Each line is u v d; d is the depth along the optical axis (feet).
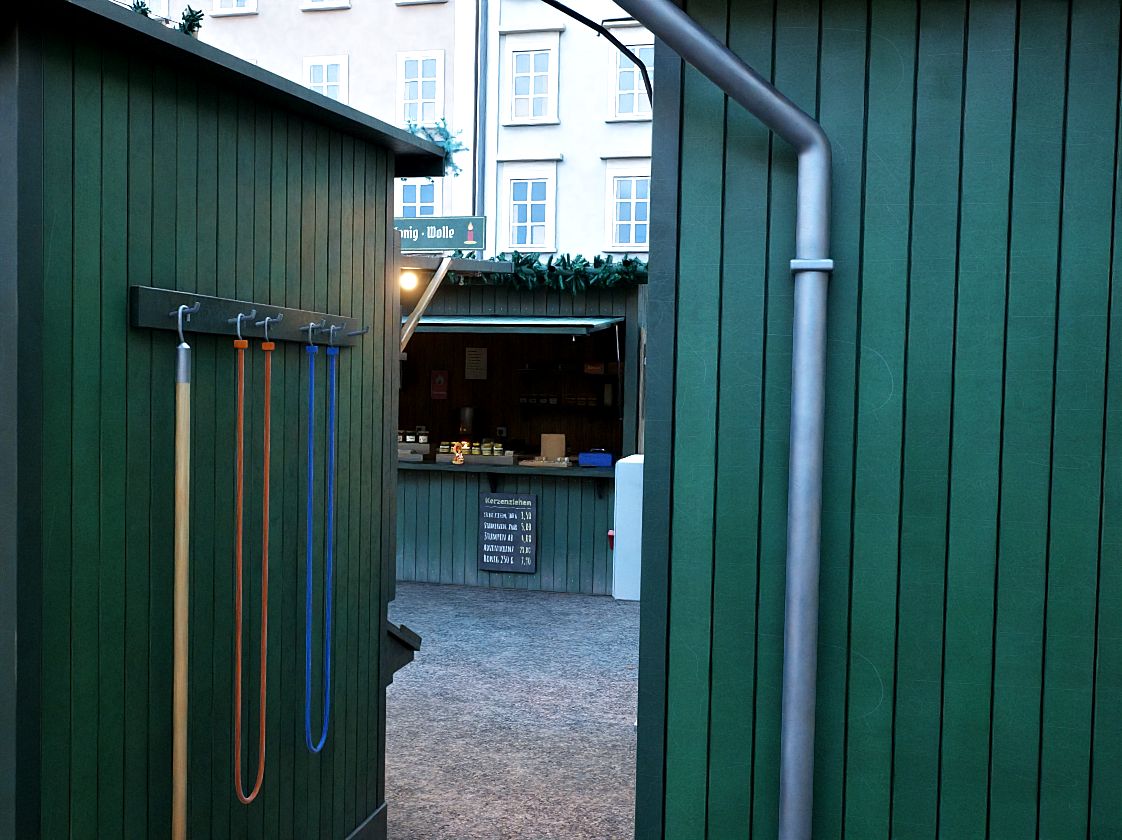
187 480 7.012
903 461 5.790
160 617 7.123
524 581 24.932
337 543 9.758
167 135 7.040
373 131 9.624
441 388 32.886
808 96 5.837
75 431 6.249
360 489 10.233
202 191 7.463
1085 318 5.549
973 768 5.745
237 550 7.738
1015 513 5.660
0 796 5.872
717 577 6.036
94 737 6.503
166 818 7.263
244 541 8.152
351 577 10.082
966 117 5.650
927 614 5.779
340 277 9.661
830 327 5.848
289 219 8.694
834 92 5.804
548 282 23.593
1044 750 5.662
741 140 5.929
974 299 5.669
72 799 6.324
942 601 5.758
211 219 7.585
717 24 5.940
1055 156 5.561
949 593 5.746
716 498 6.030
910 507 5.782
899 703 5.828
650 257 6.057
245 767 8.272
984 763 5.730
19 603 5.830
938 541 5.753
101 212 6.429
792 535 5.695
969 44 5.636
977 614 5.715
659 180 6.031
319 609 9.449
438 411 33.200
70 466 6.214
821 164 5.586
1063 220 5.561
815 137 5.569
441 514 25.368
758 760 6.015
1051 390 5.601
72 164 6.174
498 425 32.759
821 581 5.902
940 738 5.819
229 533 7.939
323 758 9.616
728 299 5.973
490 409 32.802
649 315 6.069
